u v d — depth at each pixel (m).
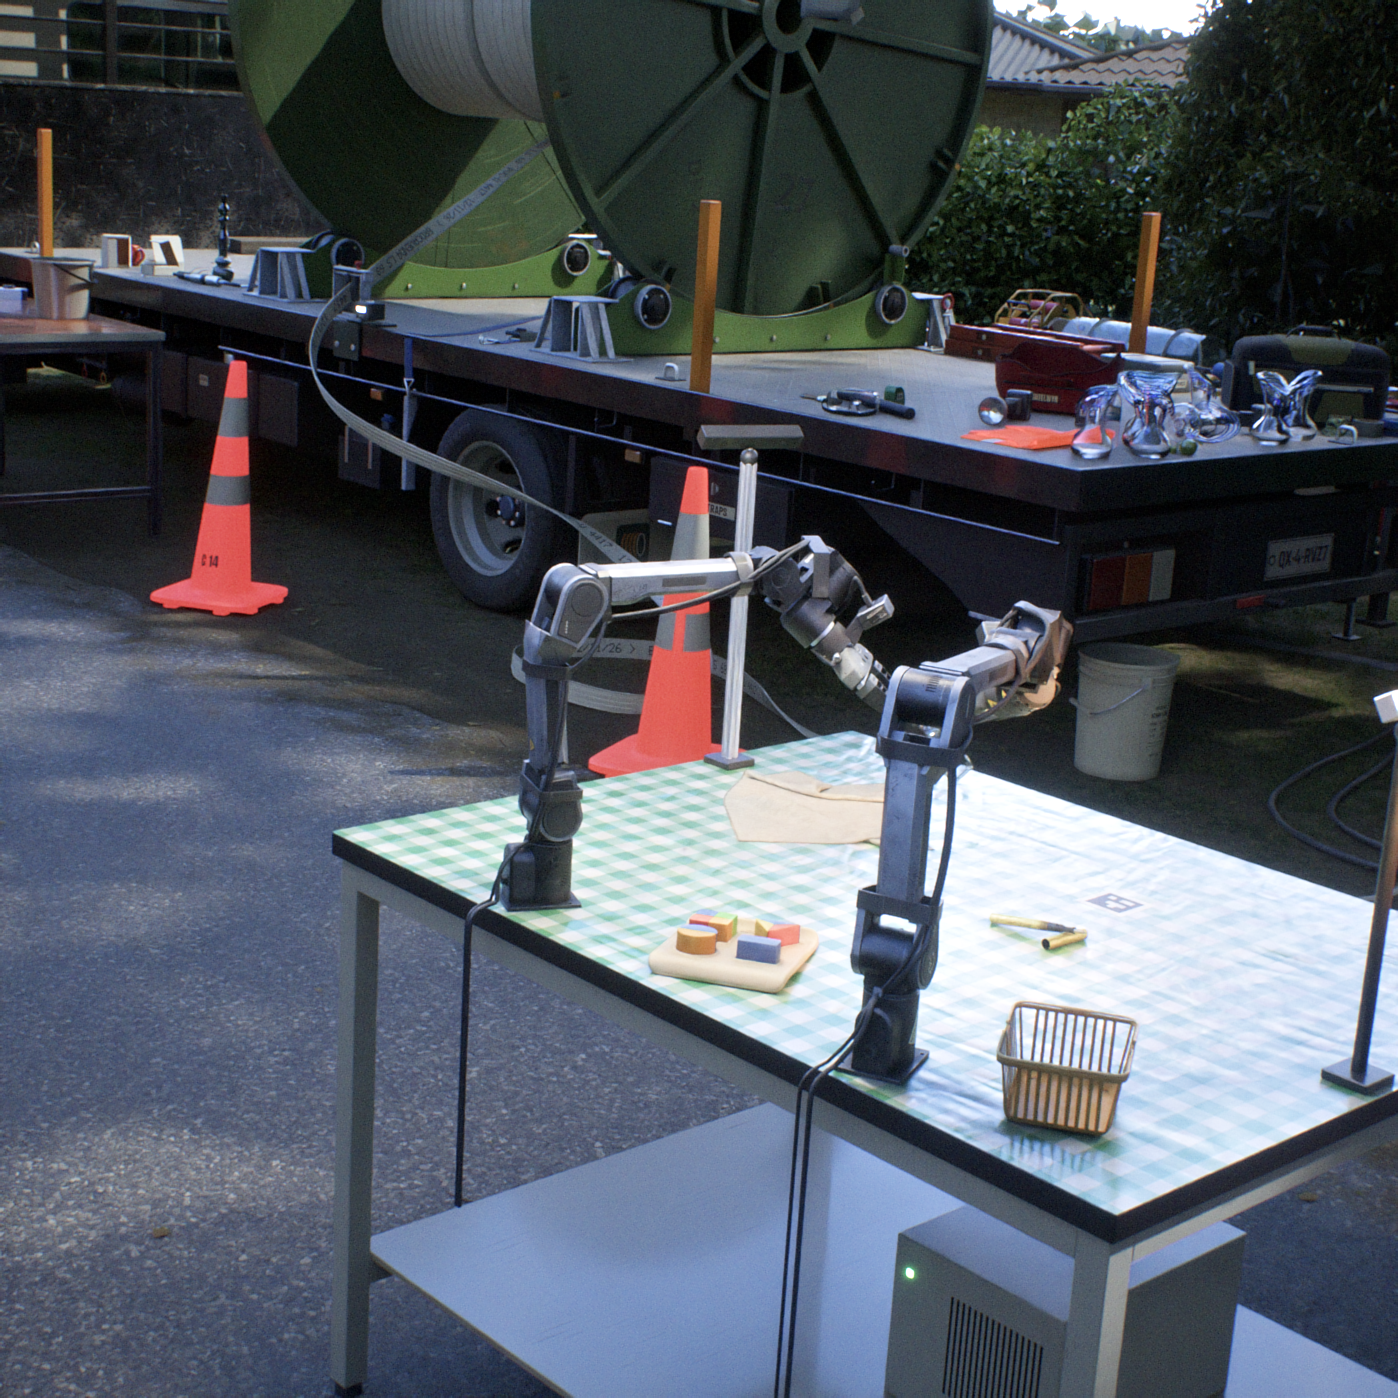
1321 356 7.588
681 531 6.475
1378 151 12.745
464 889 2.988
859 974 2.508
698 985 2.711
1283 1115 2.450
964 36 9.345
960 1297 2.936
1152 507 8.107
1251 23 13.533
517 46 9.186
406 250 9.158
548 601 2.891
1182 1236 2.314
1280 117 13.489
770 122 8.685
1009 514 7.502
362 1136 3.285
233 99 12.357
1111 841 3.362
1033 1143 2.344
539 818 2.881
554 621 2.836
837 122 8.914
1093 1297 2.249
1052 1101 2.441
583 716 7.217
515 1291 3.262
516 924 2.884
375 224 10.073
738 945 2.749
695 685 6.551
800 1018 2.631
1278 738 7.434
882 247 9.311
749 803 3.416
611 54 8.184
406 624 8.315
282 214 12.715
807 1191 3.621
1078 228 17.301
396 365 9.309
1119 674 6.791
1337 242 13.124
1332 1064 2.564
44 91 11.649
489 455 8.591
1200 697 7.968
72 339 9.114
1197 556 6.947
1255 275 13.673
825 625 2.989
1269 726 7.631
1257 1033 2.671
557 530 8.275
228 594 8.375
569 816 2.905
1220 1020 2.704
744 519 3.526
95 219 11.990
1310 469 6.997
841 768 3.652
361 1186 3.305
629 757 6.632
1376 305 13.070
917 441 6.714
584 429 8.200
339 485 11.088
